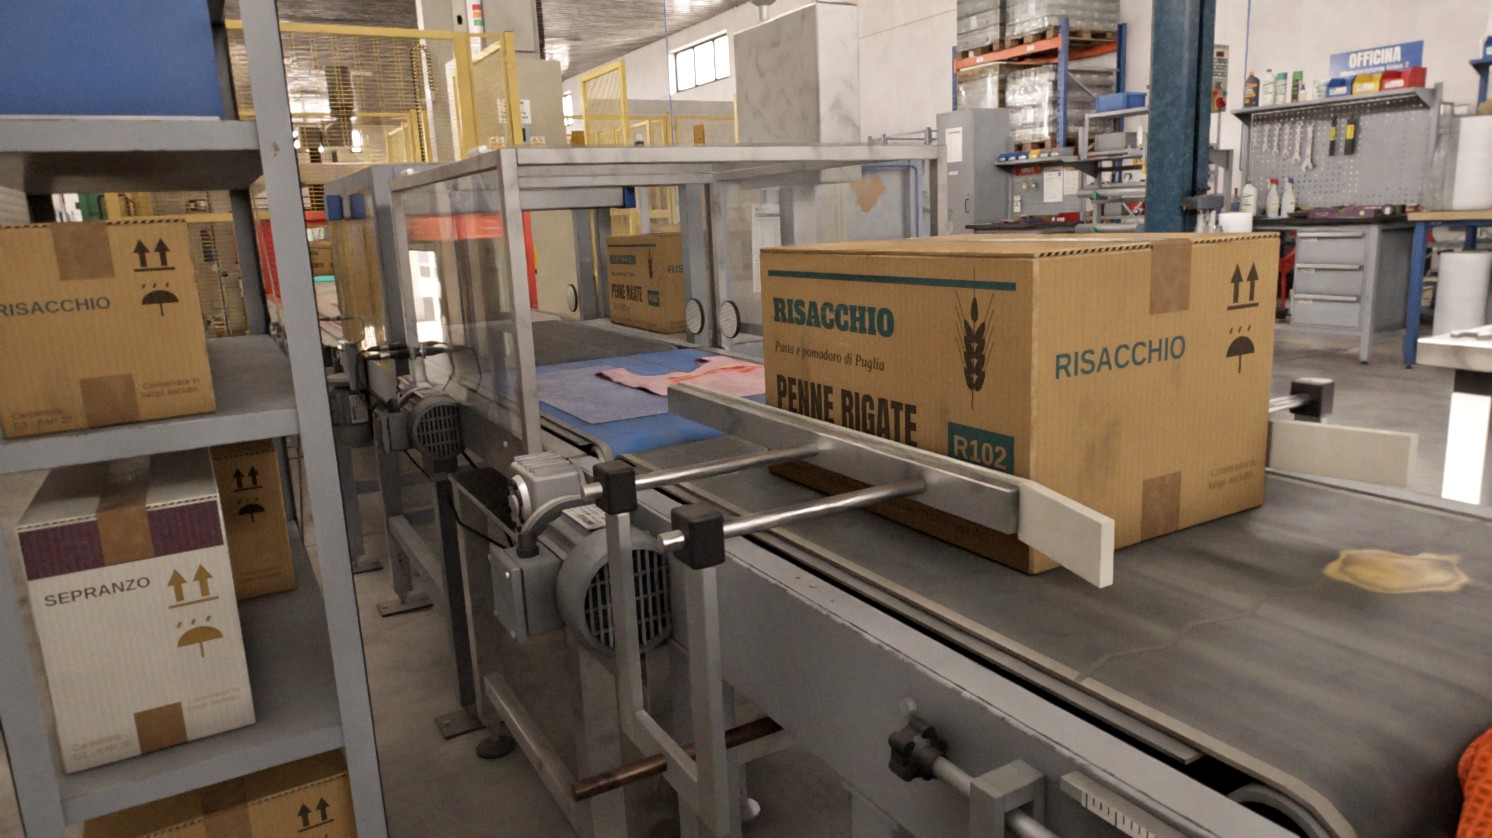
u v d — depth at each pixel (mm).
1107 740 522
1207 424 823
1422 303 7353
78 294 1012
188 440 1060
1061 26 11575
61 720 1088
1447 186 5427
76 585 1076
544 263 6932
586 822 1389
